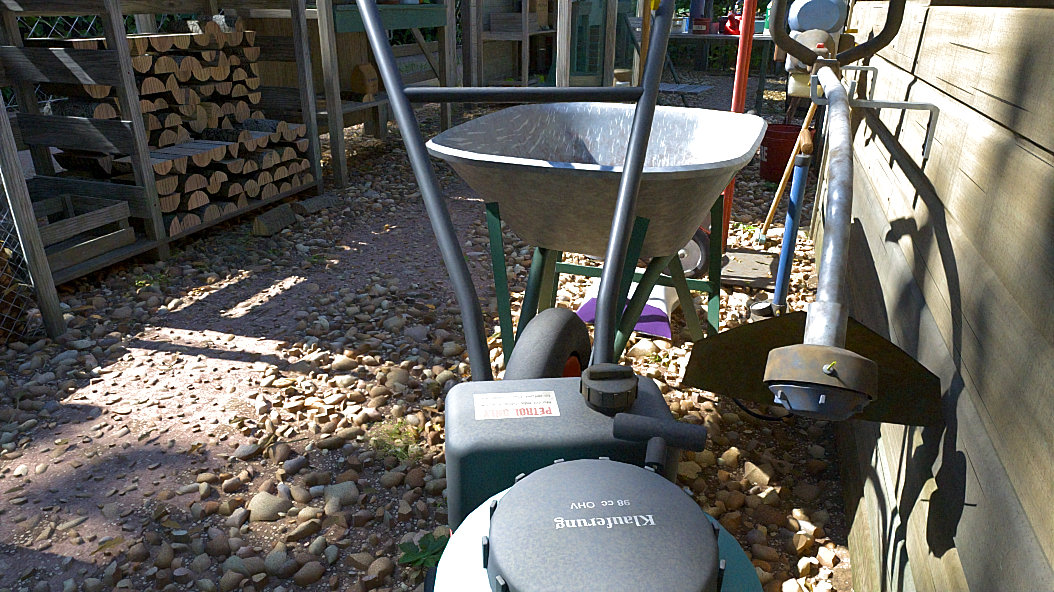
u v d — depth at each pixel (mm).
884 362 777
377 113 4653
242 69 3095
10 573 1153
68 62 2290
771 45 9412
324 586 1153
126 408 1605
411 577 1158
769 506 1313
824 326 686
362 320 2087
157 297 2234
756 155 4434
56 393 1679
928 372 752
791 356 667
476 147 1412
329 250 2639
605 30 3645
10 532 1239
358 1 848
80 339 1975
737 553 497
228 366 1803
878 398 810
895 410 795
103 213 2310
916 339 919
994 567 568
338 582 1159
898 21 1162
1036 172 598
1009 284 623
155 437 1510
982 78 790
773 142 3625
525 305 1370
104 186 2439
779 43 1239
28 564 1171
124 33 2237
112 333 1969
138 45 2559
